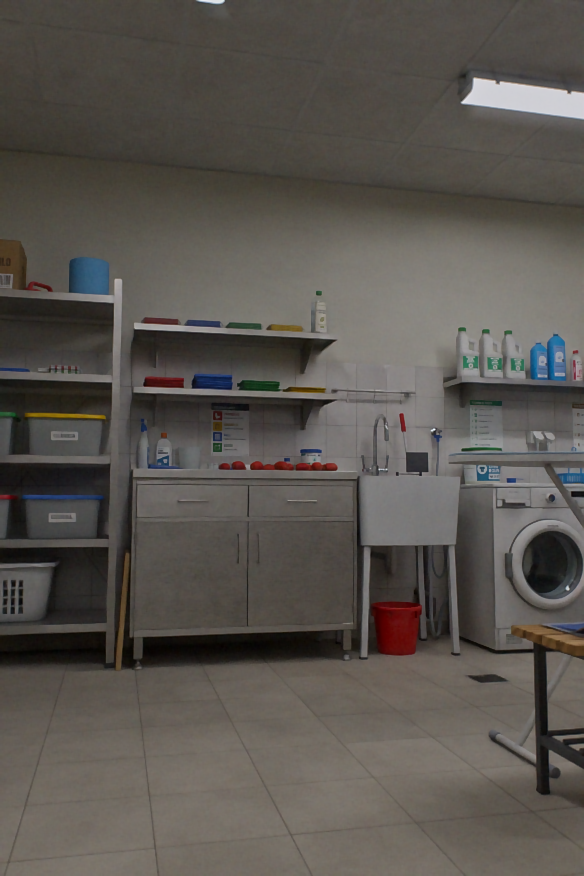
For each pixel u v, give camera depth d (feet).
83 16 9.548
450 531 12.378
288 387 13.201
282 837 5.606
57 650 12.603
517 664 11.626
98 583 12.931
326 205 14.418
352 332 14.326
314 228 14.326
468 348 14.209
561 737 8.017
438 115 11.963
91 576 12.916
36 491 12.828
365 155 13.352
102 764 7.151
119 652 11.124
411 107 11.723
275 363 13.942
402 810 6.103
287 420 13.905
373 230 14.591
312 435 13.988
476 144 12.928
